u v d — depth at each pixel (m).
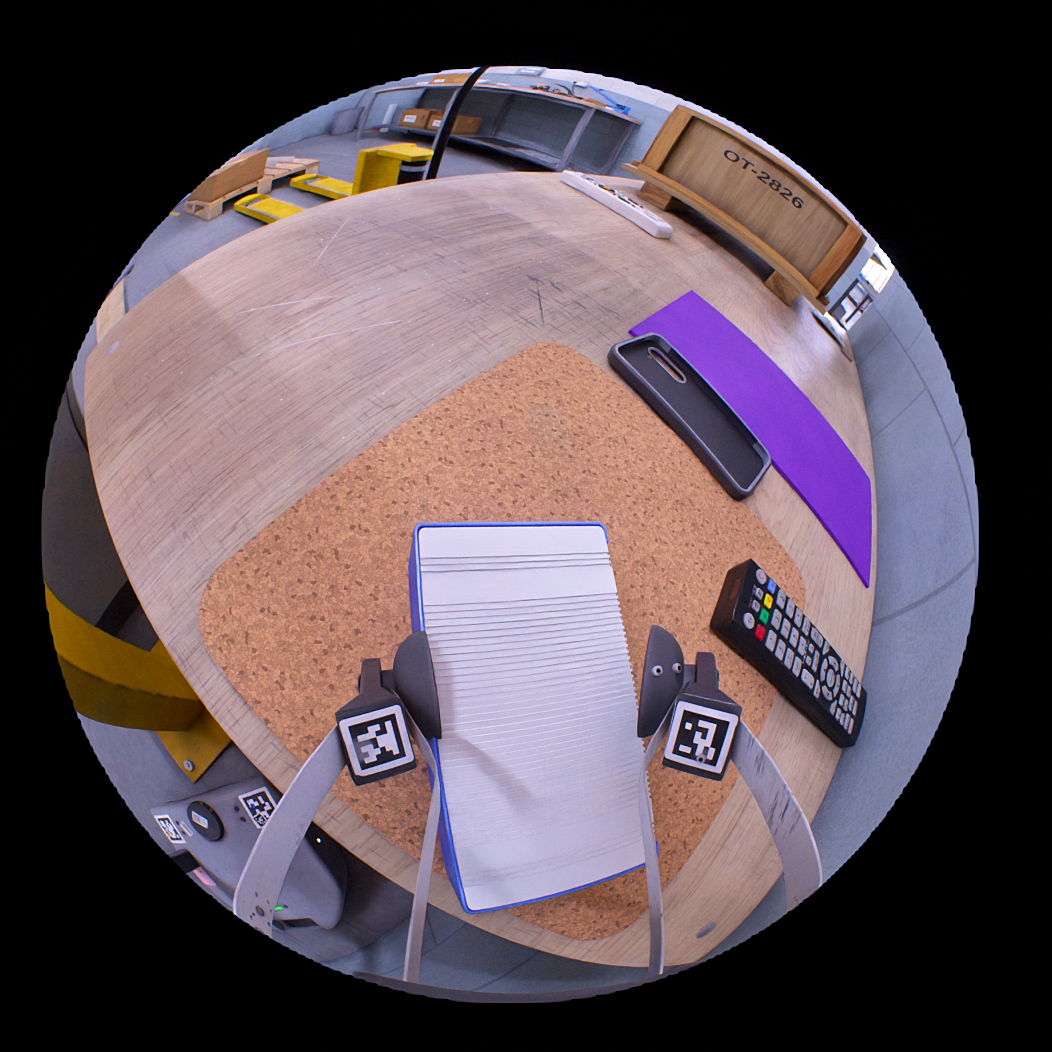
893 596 0.273
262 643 0.153
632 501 0.240
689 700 0.097
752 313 0.477
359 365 0.231
